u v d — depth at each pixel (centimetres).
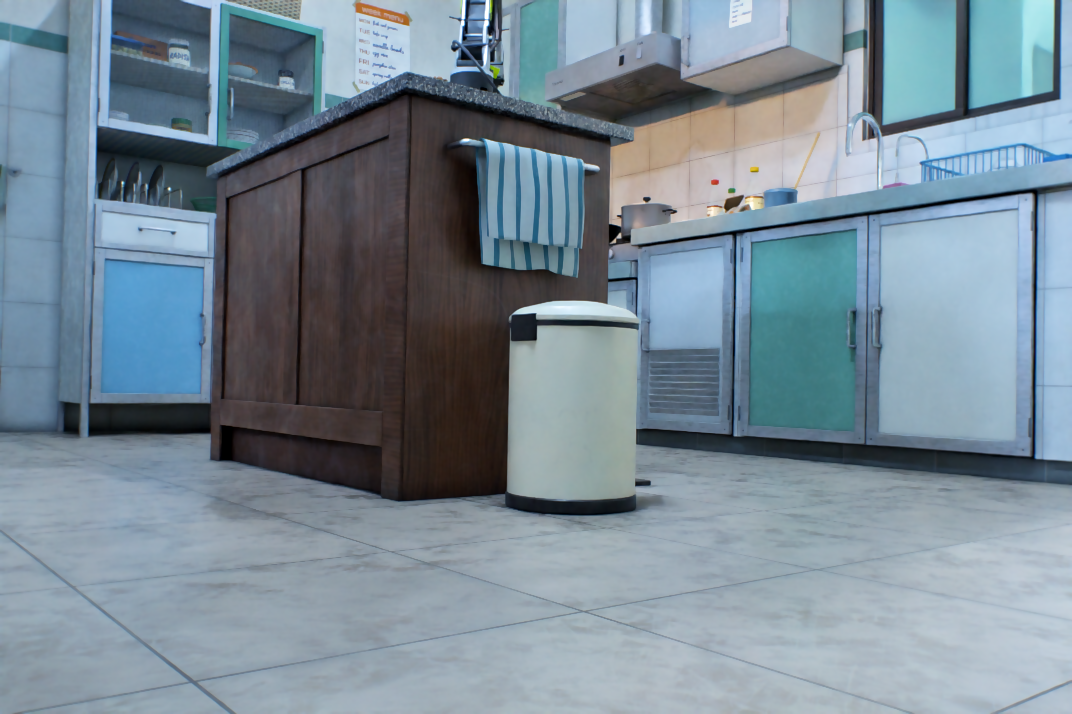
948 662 82.1
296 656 80.1
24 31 366.9
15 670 74.9
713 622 94.3
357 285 198.7
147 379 355.2
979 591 111.2
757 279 315.9
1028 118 303.8
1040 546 144.2
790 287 305.4
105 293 346.1
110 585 105.4
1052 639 90.4
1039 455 244.5
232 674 75.0
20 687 70.9
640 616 96.1
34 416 368.7
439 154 187.2
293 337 221.2
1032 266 245.7
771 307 311.1
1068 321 239.8
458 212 189.9
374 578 111.8
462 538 141.0
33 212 368.7
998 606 103.7
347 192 203.5
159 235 358.0
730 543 141.3
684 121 420.6
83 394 342.6
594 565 122.3
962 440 258.7
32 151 368.5
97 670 75.3
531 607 99.0
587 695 71.6
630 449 174.8
